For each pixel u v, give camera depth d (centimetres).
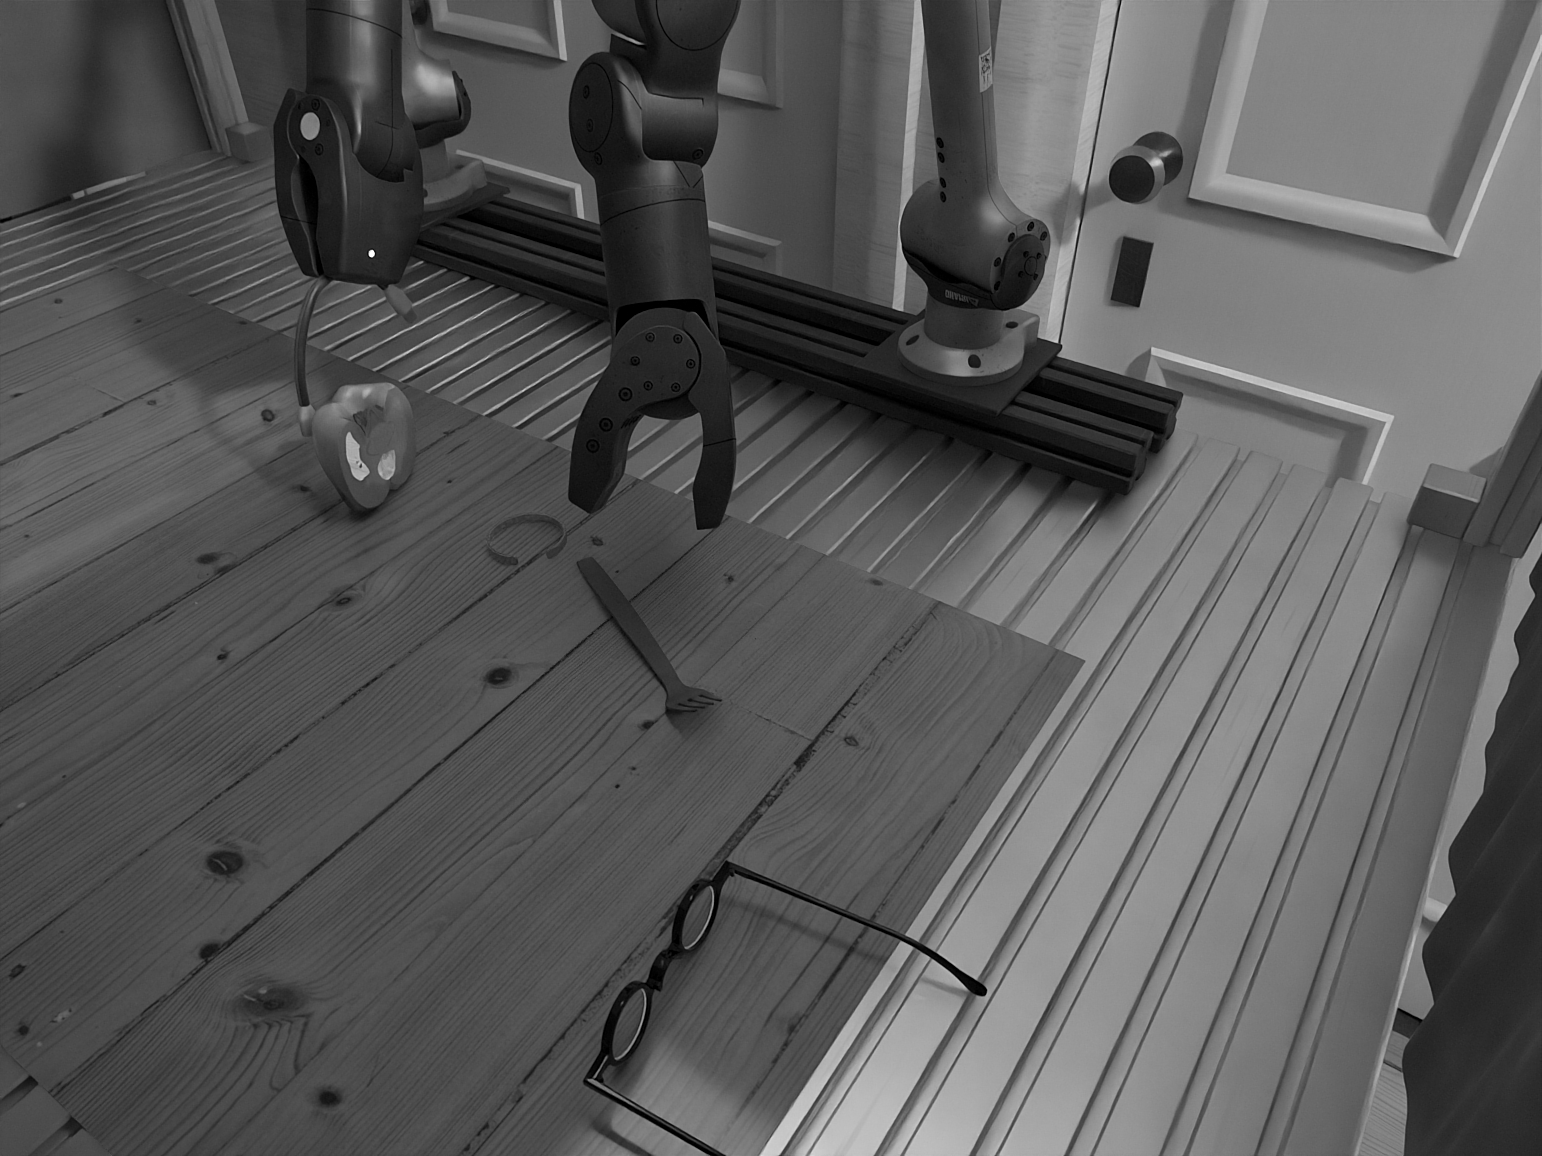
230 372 104.7
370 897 61.2
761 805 65.9
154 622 78.2
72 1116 52.5
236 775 67.7
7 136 130.0
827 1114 53.5
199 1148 51.0
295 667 74.8
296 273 121.3
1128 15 104.6
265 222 131.9
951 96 80.6
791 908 60.6
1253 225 108.0
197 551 84.3
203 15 139.9
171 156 147.4
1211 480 91.4
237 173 143.9
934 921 60.3
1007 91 109.1
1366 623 78.2
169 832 64.5
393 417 86.6
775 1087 53.1
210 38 141.5
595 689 73.2
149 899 61.1
